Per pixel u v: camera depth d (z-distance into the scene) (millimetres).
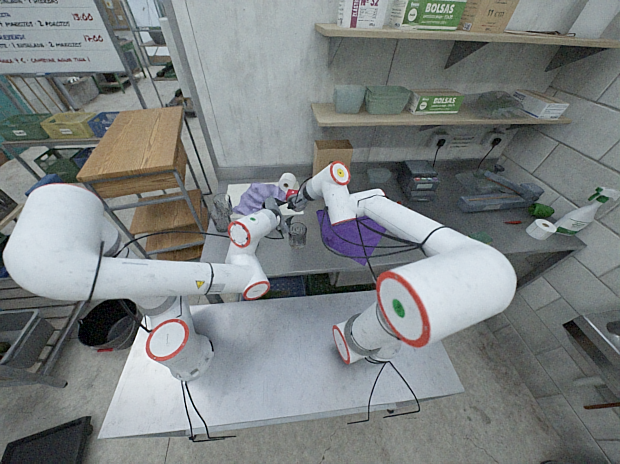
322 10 865
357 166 1389
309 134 1228
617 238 975
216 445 1190
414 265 343
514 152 1394
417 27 790
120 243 521
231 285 555
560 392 1229
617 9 811
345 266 942
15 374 1089
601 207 1020
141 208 1778
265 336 842
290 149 1280
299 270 922
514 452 1195
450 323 295
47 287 334
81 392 1328
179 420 668
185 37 876
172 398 704
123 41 5285
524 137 1330
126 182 1330
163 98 5033
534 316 1340
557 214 1194
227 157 1270
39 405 1276
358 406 704
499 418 1297
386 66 1031
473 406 1335
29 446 1099
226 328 858
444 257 351
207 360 759
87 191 463
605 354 787
